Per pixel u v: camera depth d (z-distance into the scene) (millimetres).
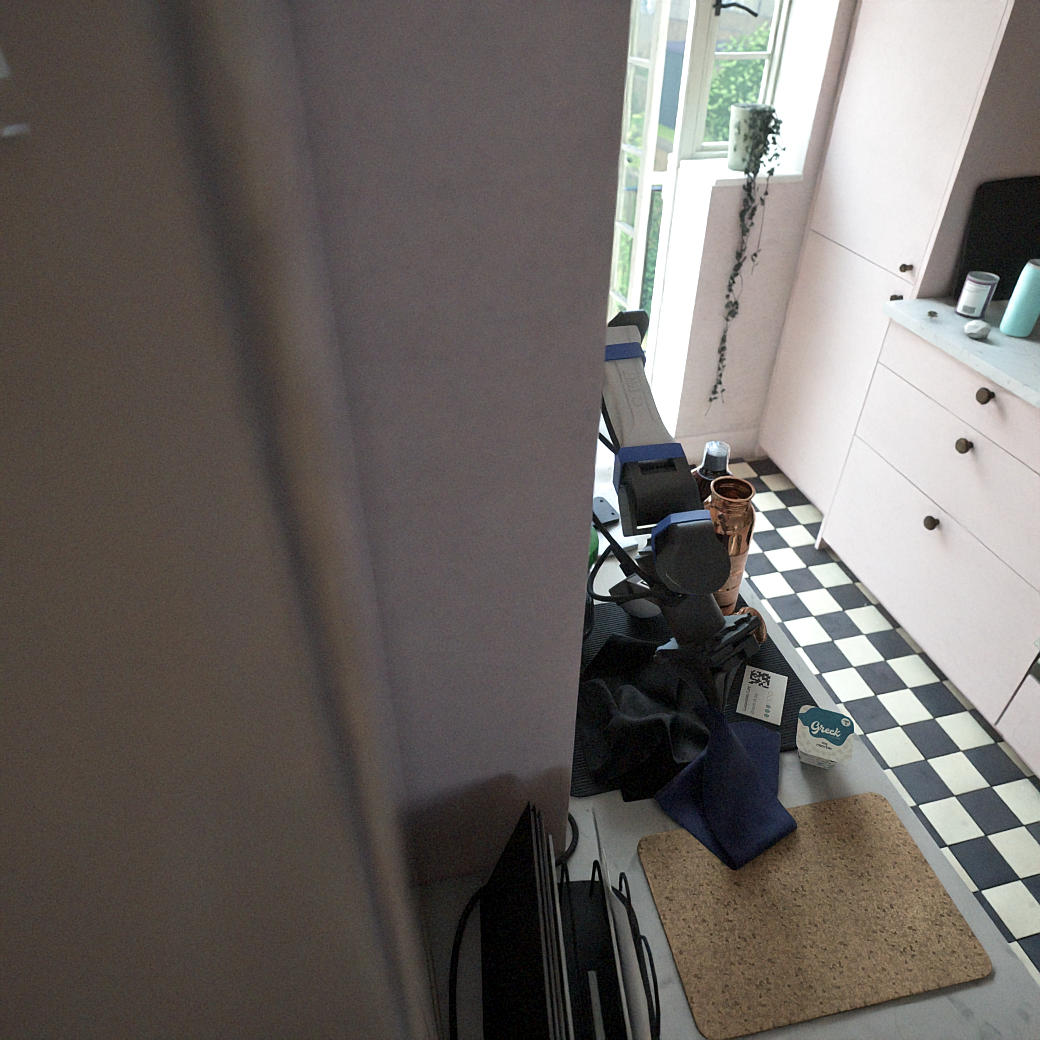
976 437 1898
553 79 370
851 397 2479
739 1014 695
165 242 61
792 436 2848
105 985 124
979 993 713
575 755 916
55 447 69
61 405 67
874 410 2255
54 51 52
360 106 357
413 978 151
